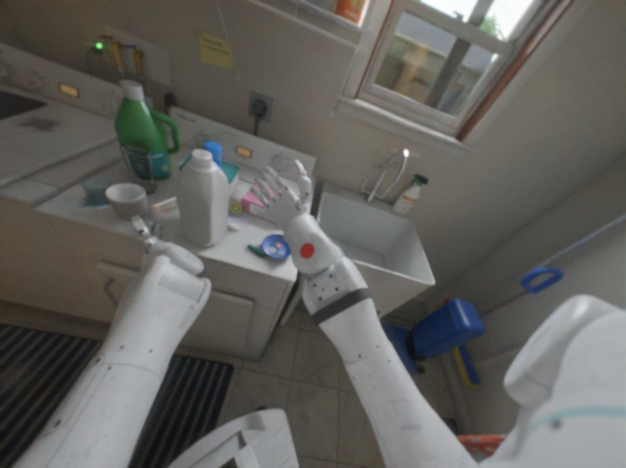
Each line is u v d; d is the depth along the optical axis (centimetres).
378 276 95.4
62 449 18.7
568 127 100.3
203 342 115.3
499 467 7.8
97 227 60.6
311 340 147.9
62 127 80.9
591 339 11.0
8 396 93.2
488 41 89.1
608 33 80.0
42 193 62.4
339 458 111.3
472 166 116.4
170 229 67.0
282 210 46.8
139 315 27.9
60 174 68.7
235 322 88.0
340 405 127.2
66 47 100.7
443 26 87.6
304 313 160.0
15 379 96.9
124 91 62.2
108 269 71.1
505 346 129.3
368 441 119.7
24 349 104.0
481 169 117.0
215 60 97.5
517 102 96.0
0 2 92.1
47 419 92.0
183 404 107.1
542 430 7.6
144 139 68.2
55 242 71.7
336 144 116.3
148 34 94.1
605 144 103.3
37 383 97.9
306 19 85.5
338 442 115.5
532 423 8.6
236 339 100.4
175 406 105.8
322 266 36.3
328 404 125.7
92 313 109.6
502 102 95.7
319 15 84.4
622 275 94.9
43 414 92.6
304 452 108.8
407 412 27.4
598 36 80.7
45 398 95.7
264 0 83.4
